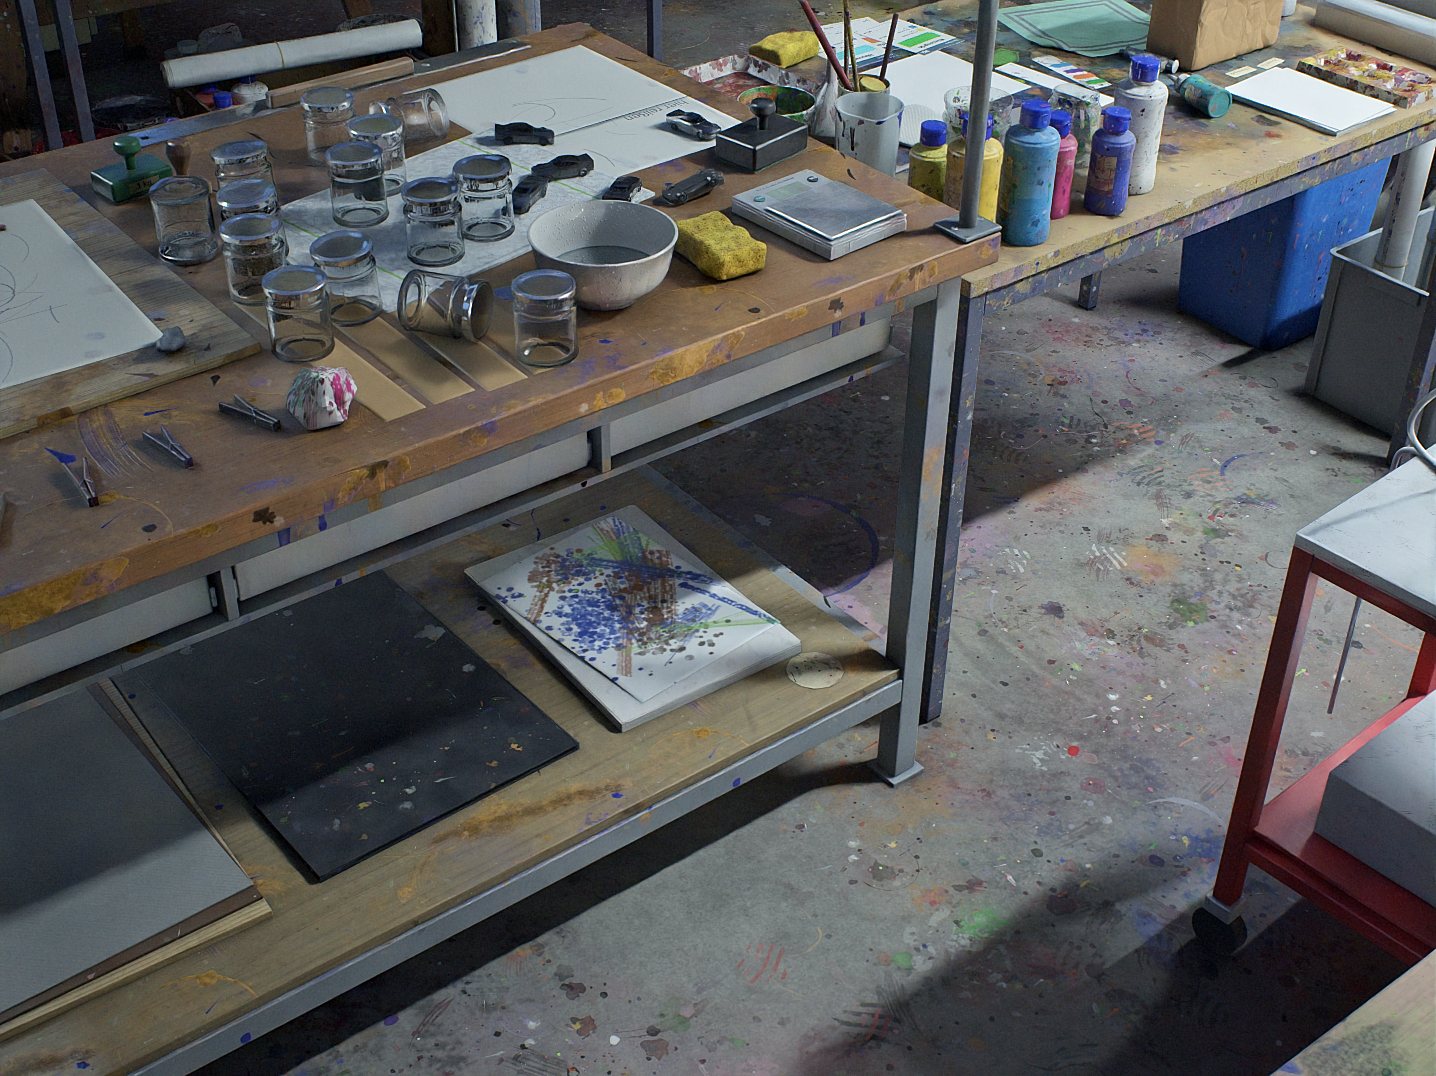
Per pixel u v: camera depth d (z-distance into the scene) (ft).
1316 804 7.651
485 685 8.224
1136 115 8.245
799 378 7.346
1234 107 9.334
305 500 5.741
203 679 8.235
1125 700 9.308
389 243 7.060
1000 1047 7.513
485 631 8.599
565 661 8.344
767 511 10.649
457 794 7.648
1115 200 8.238
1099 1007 7.690
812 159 7.780
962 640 9.691
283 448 5.889
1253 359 12.164
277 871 7.328
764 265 6.911
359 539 6.335
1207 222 8.625
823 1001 7.698
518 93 8.335
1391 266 11.209
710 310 6.678
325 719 8.024
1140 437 11.355
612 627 8.549
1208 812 8.652
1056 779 8.825
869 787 8.764
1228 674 9.487
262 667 8.308
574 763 7.865
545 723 8.019
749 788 8.748
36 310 6.532
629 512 9.321
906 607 8.223
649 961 7.865
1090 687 9.388
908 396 7.691
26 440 5.910
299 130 7.967
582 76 8.512
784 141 7.708
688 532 9.274
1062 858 8.395
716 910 8.109
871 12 17.516
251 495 5.669
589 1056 7.452
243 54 13.633
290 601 6.211
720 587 8.807
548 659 8.434
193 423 6.006
